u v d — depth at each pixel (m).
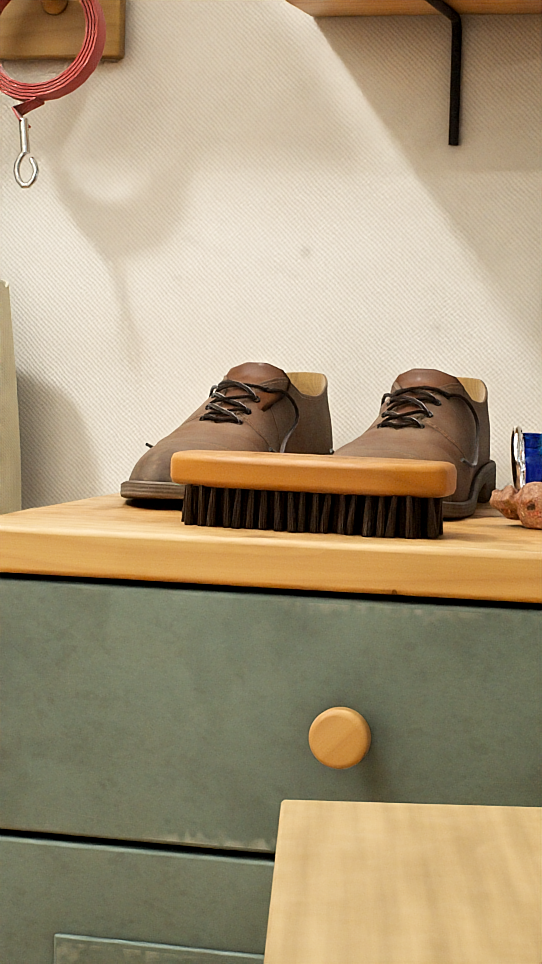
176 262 1.732
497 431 1.671
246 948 1.225
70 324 1.759
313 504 1.249
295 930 0.780
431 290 1.678
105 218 1.745
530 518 1.311
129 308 1.745
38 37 1.732
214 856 1.228
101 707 1.239
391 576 1.187
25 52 1.736
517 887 0.850
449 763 1.187
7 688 1.254
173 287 1.734
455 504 1.364
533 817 0.976
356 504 1.241
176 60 1.722
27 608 1.247
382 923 0.792
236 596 1.214
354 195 1.690
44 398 1.769
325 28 1.688
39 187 1.759
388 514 1.234
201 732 1.224
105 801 1.242
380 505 1.234
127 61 1.733
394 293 1.686
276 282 1.711
